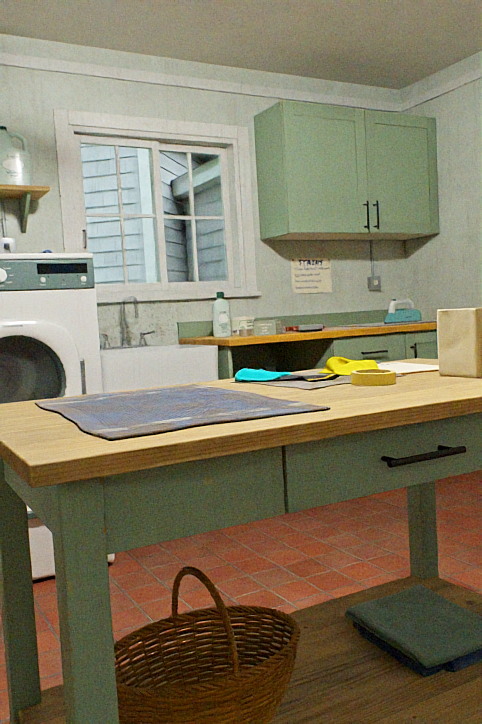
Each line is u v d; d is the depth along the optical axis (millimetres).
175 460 905
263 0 3087
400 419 1092
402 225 4113
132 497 930
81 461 843
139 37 3409
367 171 3970
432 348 3899
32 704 1440
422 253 4415
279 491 1044
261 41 3547
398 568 2625
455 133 4091
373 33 3532
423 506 1959
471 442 1234
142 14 3157
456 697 1380
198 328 3813
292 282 4125
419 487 1953
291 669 1339
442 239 4253
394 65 4020
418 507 1964
